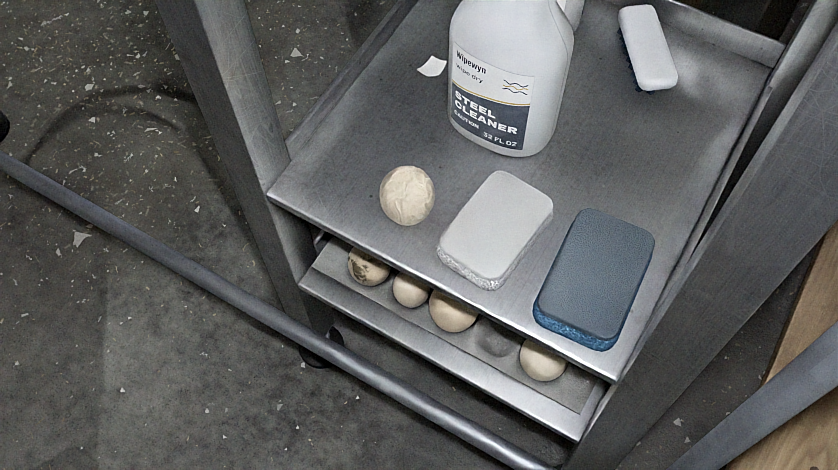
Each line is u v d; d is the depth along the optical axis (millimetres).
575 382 761
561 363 739
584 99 718
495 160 689
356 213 666
